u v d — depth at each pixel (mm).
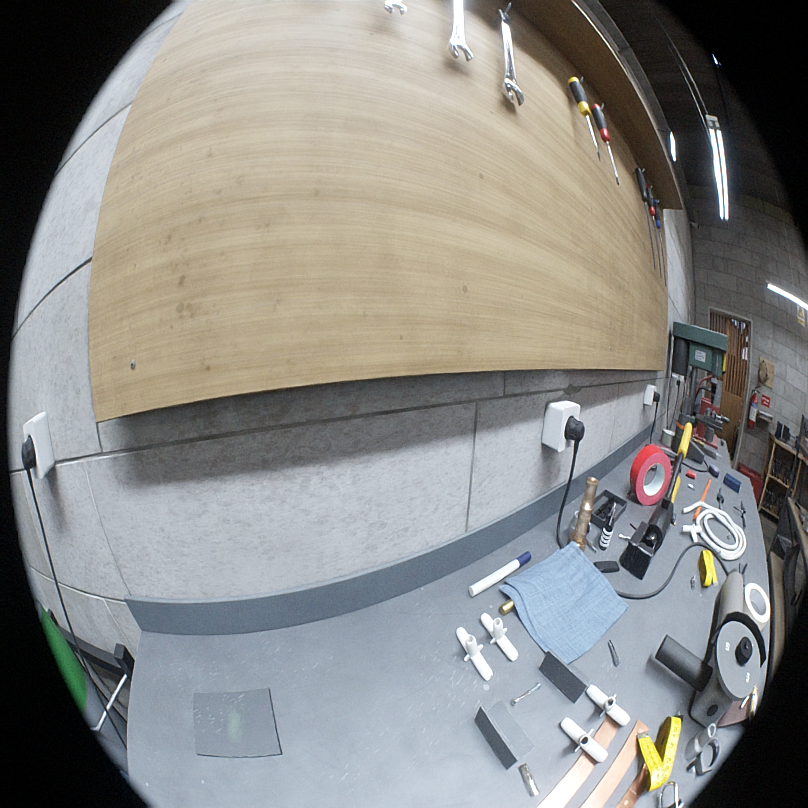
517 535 489
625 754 98
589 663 234
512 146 275
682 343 942
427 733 194
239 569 264
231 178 152
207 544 238
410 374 281
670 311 998
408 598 373
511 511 467
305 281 212
